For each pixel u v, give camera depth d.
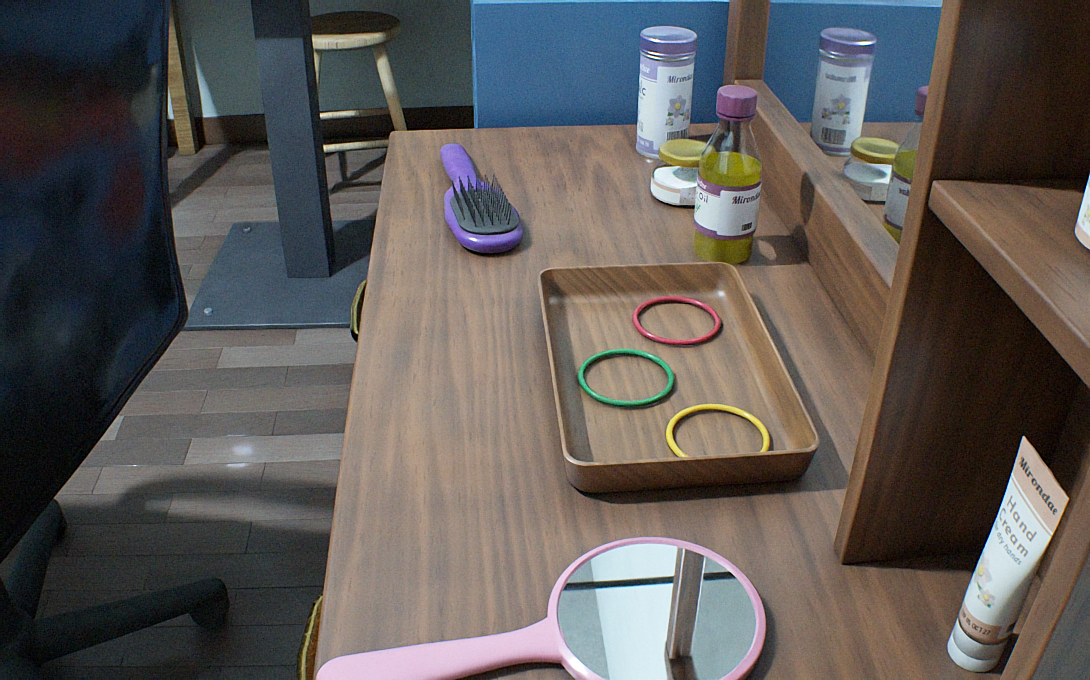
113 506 1.603
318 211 2.166
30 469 0.873
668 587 0.522
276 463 1.711
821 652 0.494
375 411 0.670
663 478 0.593
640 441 0.640
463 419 0.663
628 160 1.046
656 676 0.471
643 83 1.022
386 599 0.525
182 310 1.166
